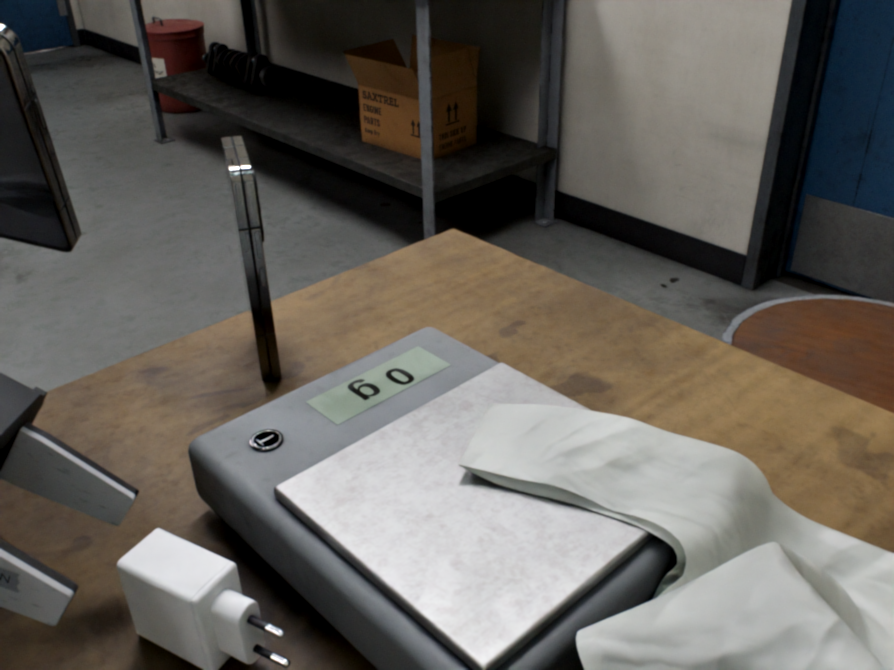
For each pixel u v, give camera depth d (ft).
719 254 8.605
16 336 7.941
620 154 9.067
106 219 10.247
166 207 10.534
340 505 1.324
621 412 1.831
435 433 1.475
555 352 2.039
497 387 1.590
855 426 1.776
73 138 12.902
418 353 1.736
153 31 13.250
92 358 7.593
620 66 8.661
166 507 1.601
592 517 1.293
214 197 10.787
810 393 1.879
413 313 2.210
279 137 10.197
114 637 1.347
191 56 13.560
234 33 13.833
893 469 1.659
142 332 7.965
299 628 1.357
